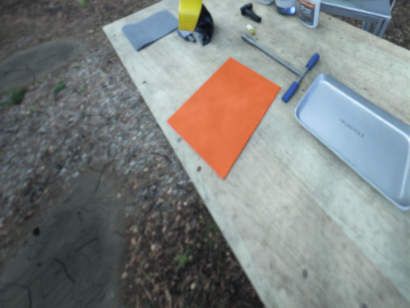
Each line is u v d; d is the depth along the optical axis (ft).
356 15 2.531
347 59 1.810
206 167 1.164
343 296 0.806
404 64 1.755
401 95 1.516
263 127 1.341
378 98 1.498
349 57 1.829
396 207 1.015
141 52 1.915
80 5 6.852
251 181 1.108
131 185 2.952
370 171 1.112
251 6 2.422
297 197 1.051
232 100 1.488
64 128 3.633
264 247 0.913
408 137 1.246
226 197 1.055
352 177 1.117
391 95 1.517
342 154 1.180
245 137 1.280
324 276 0.846
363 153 1.183
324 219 0.984
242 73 1.685
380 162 1.145
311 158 1.193
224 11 2.457
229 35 2.096
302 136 1.292
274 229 0.959
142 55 1.884
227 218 0.991
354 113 1.377
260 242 0.926
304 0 1.981
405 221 0.975
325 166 1.160
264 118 1.389
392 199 1.014
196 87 1.596
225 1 2.646
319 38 2.040
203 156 1.198
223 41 2.024
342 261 0.878
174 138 1.293
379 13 2.402
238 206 1.026
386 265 0.867
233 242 0.927
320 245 0.916
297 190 1.074
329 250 0.904
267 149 1.234
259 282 0.836
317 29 2.156
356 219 0.982
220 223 0.978
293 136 1.293
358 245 0.914
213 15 2.392
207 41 2.015
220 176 1.118
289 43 1.987
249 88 1.568
